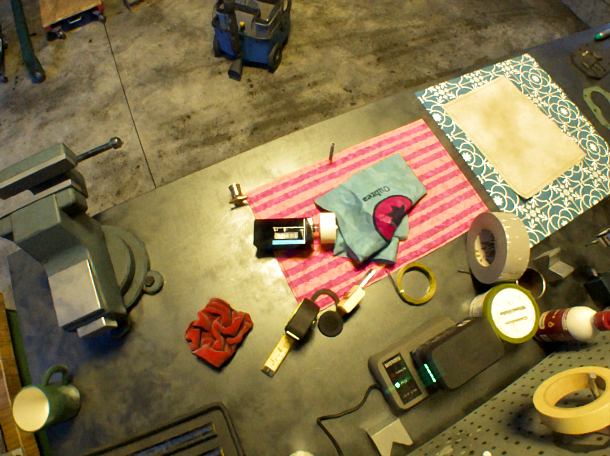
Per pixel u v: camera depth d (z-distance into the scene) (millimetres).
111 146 655
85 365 588
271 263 675
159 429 543
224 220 704
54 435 539
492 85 870
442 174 759
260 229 645
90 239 560
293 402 584
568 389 390
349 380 601
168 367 596
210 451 530
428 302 657
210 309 619
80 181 629
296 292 651
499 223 578
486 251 663
